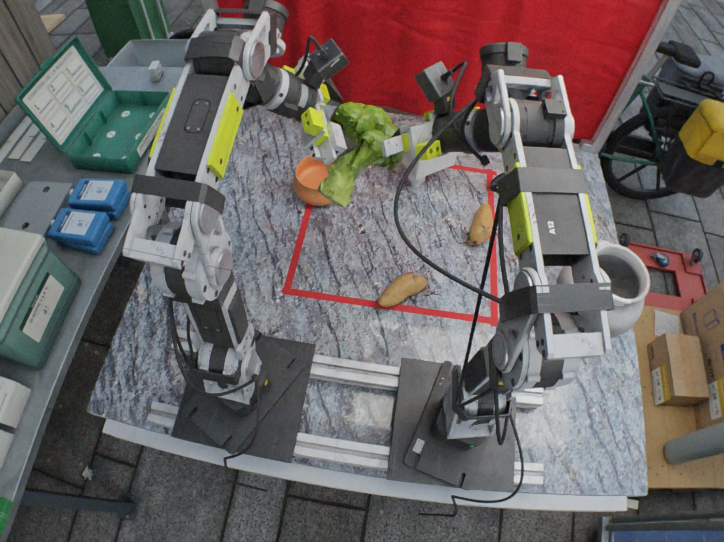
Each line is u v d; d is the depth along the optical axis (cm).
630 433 78.1
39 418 83.3
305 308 91.6
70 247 106.8
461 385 57.2
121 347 85.3
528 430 79.0
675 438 137.4
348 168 69.7
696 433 125.0
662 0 80.5
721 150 151.3
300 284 94.6
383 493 73.1
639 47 92.4
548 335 34.6
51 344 91.9
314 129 57.0
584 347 34.7
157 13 255.8
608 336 34.7
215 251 46.0
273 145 117.0
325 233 101.9
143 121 133.7
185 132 41.6
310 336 88.4
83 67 121.7
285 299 92.6
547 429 79.0
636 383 83.8
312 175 110.0
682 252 202.9
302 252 99.0
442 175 112.8
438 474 69.6
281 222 103.3
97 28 250.2
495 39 101.9
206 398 75.3
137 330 87.5
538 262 36.7
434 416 75.0
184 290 45.8
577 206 38.8
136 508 139.6
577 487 72.9
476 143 53.0
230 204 105.8
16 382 81.5
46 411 85.1
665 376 147.2
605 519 127.5
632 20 87.5
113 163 118.1
